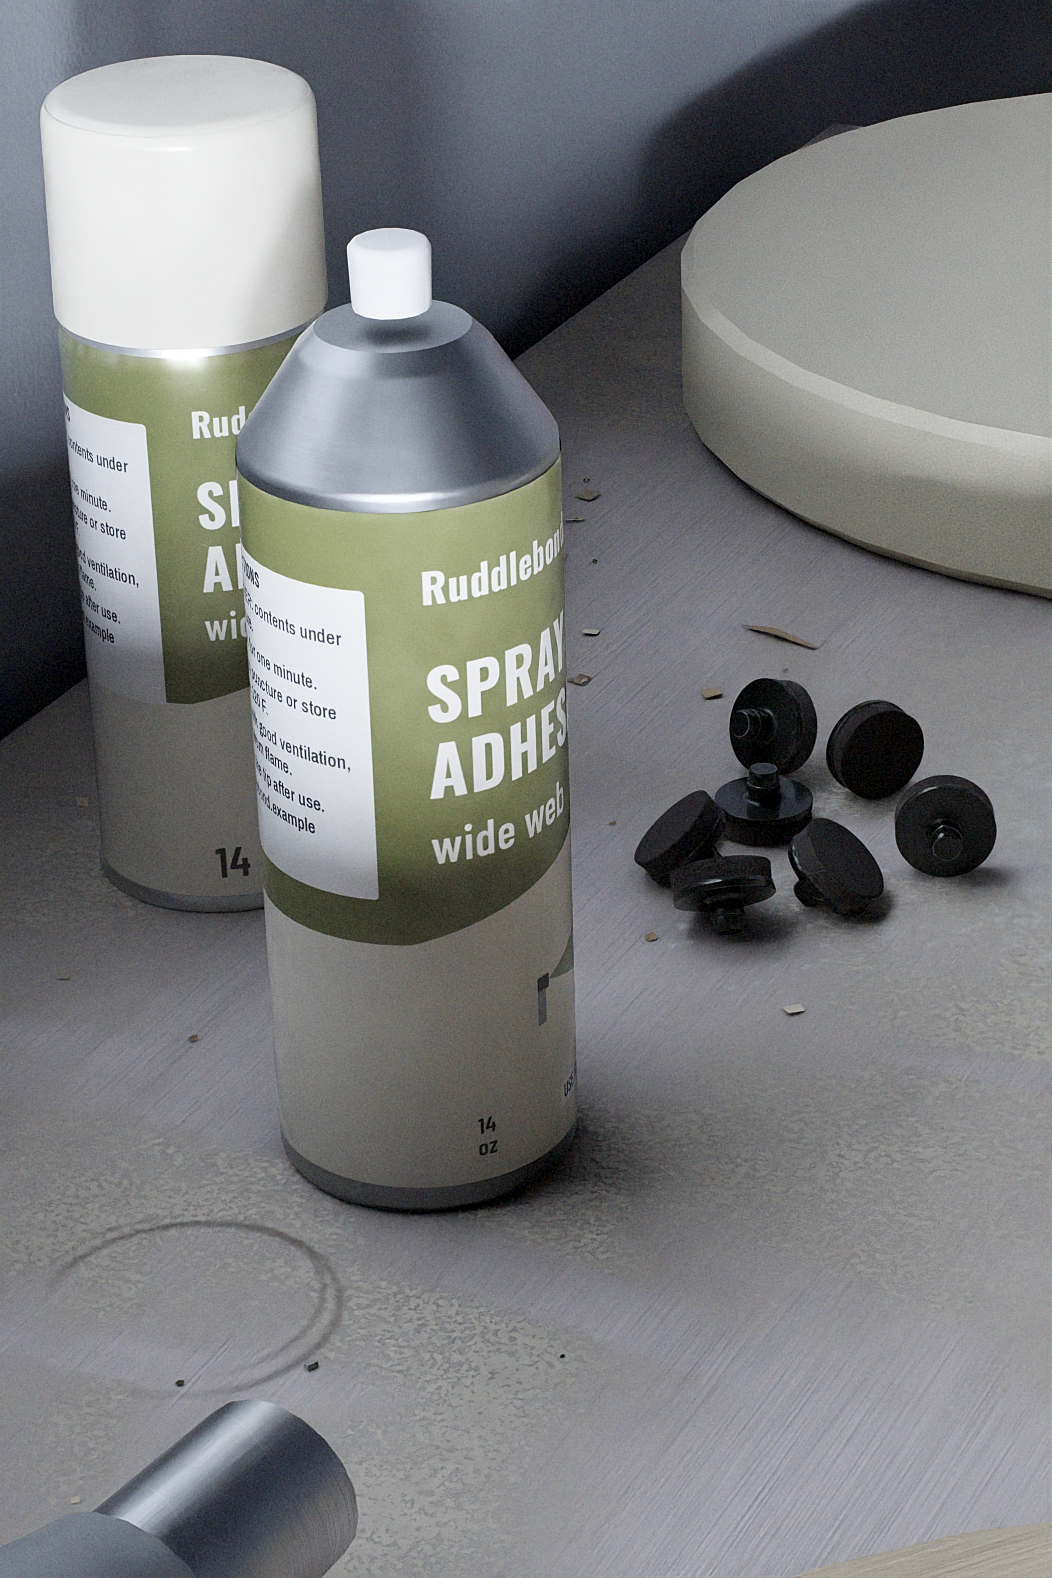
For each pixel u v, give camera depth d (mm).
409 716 789
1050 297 1199
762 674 1082
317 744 798
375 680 786
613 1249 831
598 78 1372
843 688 1073
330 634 784
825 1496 754
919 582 1134
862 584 1134
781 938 949
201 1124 881
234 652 938
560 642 809
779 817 988
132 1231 843
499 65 1300
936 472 1119
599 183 1388
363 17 1210
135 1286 824
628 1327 806
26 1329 811
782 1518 748
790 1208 844
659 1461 765
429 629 781
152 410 910
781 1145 866
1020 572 1116
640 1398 784
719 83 1468
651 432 1243
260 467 781
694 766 1033
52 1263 833
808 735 1014
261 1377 794
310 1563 692
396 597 777
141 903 974
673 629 1110
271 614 793
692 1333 804
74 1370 798
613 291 1360
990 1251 827
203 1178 861
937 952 941
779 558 1152
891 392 1132
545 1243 834
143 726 951
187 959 948
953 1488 755
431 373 772
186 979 940
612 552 1160
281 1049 848
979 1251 827
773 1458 765
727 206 1284
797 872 951
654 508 1188
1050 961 935
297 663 792
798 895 962
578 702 1069
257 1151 870
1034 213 1269
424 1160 837
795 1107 880
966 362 1152
